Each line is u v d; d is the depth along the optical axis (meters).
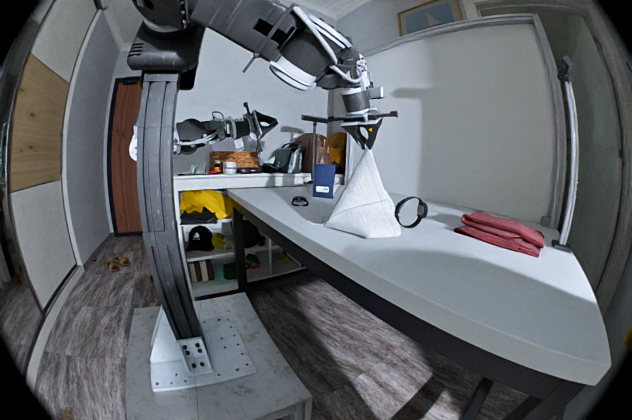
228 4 0.135
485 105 0.675
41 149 0.479
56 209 0.724
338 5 1.438
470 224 0.438
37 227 0.457
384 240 0.394
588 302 0.089
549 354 0.072
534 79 0.445
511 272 0.232
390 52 1.033
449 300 0.194
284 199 0.788
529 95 0.489
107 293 0.910
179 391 0.242
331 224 0.440
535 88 0.455
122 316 0.784
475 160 0.762
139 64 0.185
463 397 0.486
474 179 0.776
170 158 0.282
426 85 0.900
